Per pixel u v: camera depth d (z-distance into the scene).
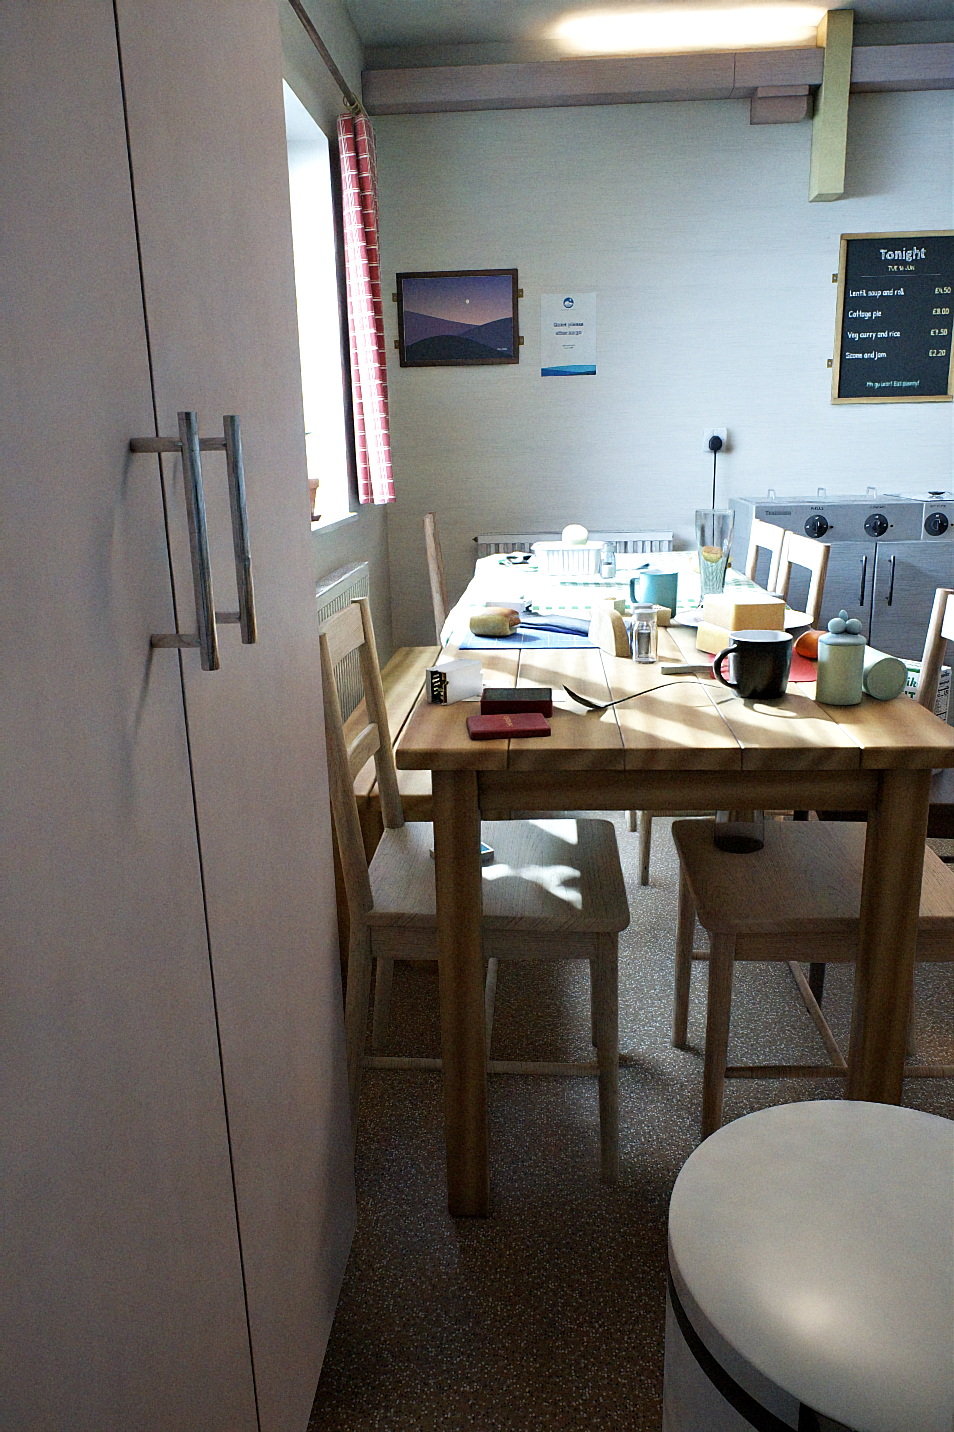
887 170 3.672
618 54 3.545
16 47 0.514
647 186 3.736
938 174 3.664
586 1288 1.379
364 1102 1.783
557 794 1.348
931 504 3.436
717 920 1.443
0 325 0.498
